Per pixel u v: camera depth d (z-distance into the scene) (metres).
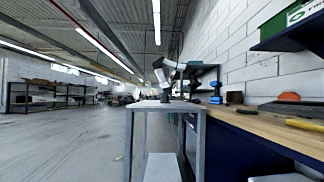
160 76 0.542
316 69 0.397
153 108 0.353
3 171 0.685
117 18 2.856
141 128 1.632
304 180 0.315
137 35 3.648
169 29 3.286
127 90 12.609
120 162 0.800
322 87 0.378
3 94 2.517
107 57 5.859
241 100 0.671
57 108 3.329
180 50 3.380
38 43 4.369
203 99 1.428
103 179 0.636
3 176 0.644
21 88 2.797
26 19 2.924
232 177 0.430
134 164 0.779
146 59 6.118
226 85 0.935
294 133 0.139
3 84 2.521
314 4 0.280
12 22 2.481
